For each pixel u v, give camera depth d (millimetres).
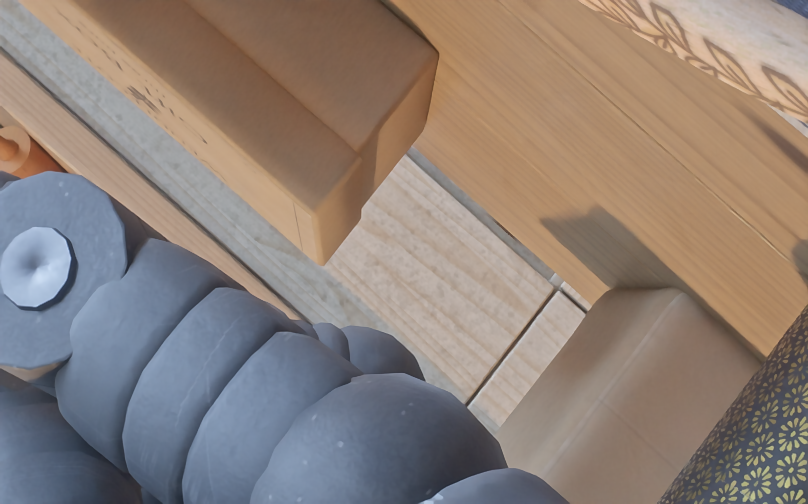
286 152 611
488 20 543
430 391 128
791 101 347
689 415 644
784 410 485
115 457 135
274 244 1954
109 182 1918
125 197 1917
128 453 132
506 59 564
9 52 1952
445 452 124
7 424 147
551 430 659
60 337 134
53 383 137
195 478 129
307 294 1952
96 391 132
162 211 1919
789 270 527
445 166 781
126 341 132
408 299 1959
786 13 348
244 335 130
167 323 132
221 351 130
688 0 358
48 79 1952
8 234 138
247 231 1953
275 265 1952
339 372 128
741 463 484
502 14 527
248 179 659
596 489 638
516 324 1965
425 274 1962
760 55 347
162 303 132
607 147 562
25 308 135
